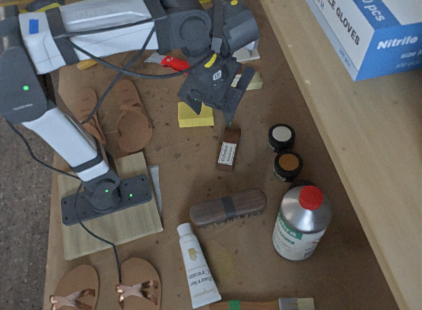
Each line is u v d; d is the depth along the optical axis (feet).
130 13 1.555
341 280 2.333
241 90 2.138
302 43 1.529
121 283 2.374
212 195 2.727
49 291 2.396
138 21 1.500
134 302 2.303
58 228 2.646
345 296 2.278
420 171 1.158
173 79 3.437
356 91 1.362
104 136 3.066
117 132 3.085
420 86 1.359
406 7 1.252
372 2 1.279
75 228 2.585
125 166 2.857
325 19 1.527
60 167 2.945
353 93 1.358
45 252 5.630
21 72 1.461
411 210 1.086
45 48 1.474
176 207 2.688
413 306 0.939
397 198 1.111
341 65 1.443
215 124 3.106
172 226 2.605
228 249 2.488
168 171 2.867
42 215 5.991
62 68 3.610
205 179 2.808
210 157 2.919
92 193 2.359
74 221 2.580
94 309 2.295
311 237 2.049
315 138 2.966
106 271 2.450
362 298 2.266
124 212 2.634
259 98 3.244
